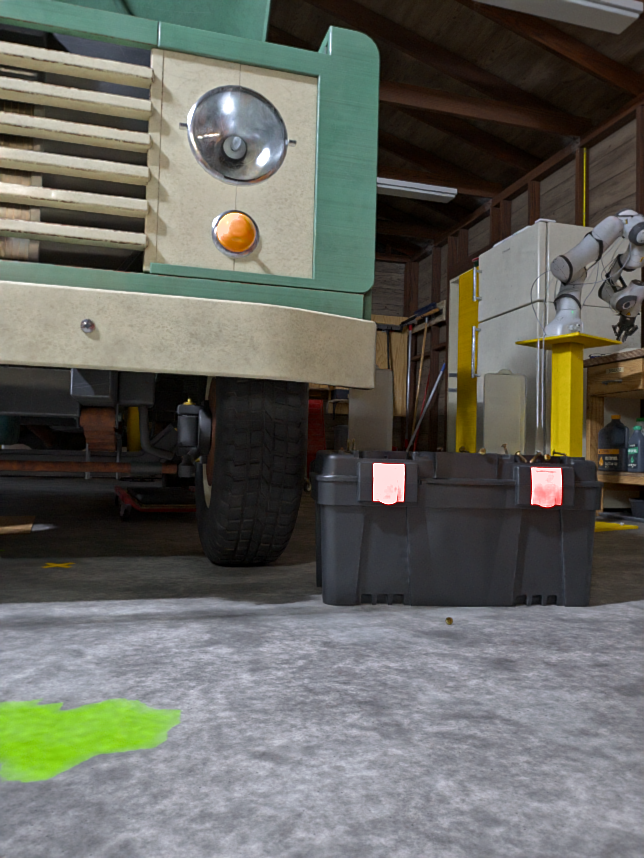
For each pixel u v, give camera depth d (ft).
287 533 5.293
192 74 3.908
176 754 2.155
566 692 2.831
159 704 2.576
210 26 6.262
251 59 3.979
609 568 6.179
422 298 24.965
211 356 3.552
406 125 18.467
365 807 1.861
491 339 14.026
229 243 3.836
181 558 6.100
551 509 4.507
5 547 6.482
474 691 2.813
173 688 2.754
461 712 2.577
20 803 1.834
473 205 21.565
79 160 3.676
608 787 2.013
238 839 1.691
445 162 19.502
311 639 3.539
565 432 10.085
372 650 3.368
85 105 3.730
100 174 3.730
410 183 18.608
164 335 3.489
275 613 4.094
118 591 4.609
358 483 4.288
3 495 13.364
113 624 3.736
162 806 1.838
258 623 3.843
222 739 2.277
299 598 4.539
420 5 14.166
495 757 2.195
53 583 4.822
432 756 2.190
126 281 3.746
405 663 3.170
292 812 1.825
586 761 2.184
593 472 4.515
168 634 3.562
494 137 17.693
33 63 3.669
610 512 13.132
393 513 4.405
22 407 4.232
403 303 25.640
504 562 4.447
